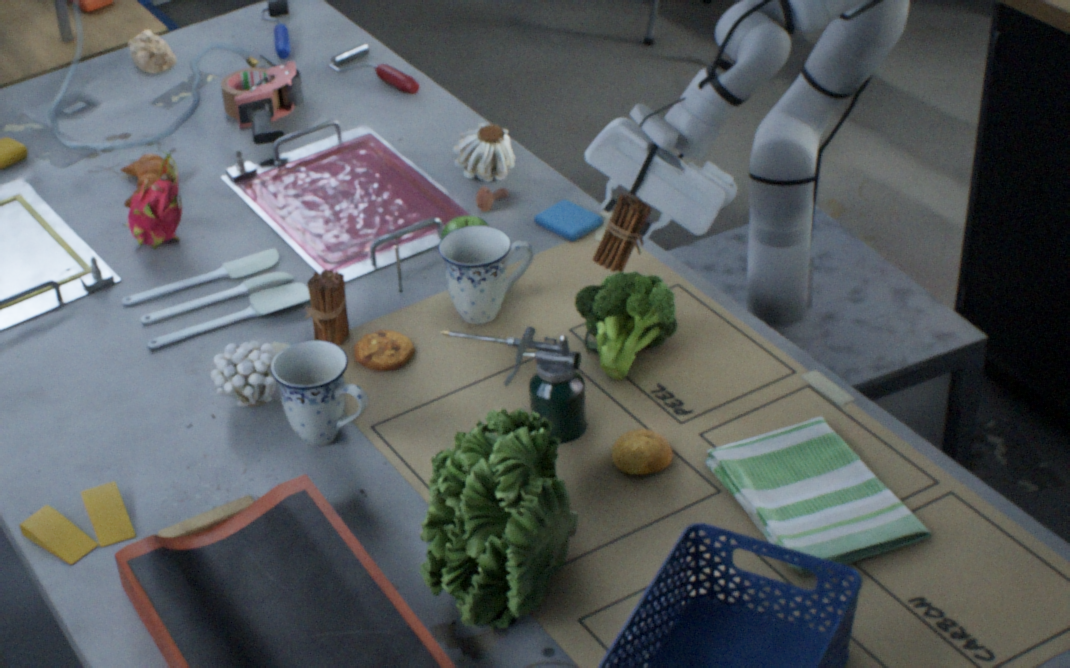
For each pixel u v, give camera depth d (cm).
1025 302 350.9
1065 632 200.9
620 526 222.6
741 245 300.6
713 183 246.9
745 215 435.6
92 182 305.6
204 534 225.5
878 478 224.1
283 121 314.7
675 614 206.9
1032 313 350.3
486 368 251.2
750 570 214.0
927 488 221.7
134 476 241.7
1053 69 322.7
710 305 256.8
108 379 260.0
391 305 266.3
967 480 222.2
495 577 207.1
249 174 299.7
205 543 224.1
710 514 222.5
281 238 284.5
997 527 215.0
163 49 337.1
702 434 234.6
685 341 250.8
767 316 282.4
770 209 270.8
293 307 268.9
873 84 477.6
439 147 301.2
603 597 213.3
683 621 207.7
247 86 320.9
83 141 317.4
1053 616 203.0
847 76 256.3
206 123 317.4
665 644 205.2
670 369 246.2
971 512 217.5
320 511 222.1
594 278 265.5
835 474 224.1
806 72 261.9
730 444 229.1
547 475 213.7
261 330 265.2
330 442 242.5
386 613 206.7
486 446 212.0
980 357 275.7
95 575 227.0
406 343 256.1
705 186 247.1
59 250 288.8
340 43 335.8
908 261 412.8
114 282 279.5
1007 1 324.0
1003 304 356.8
